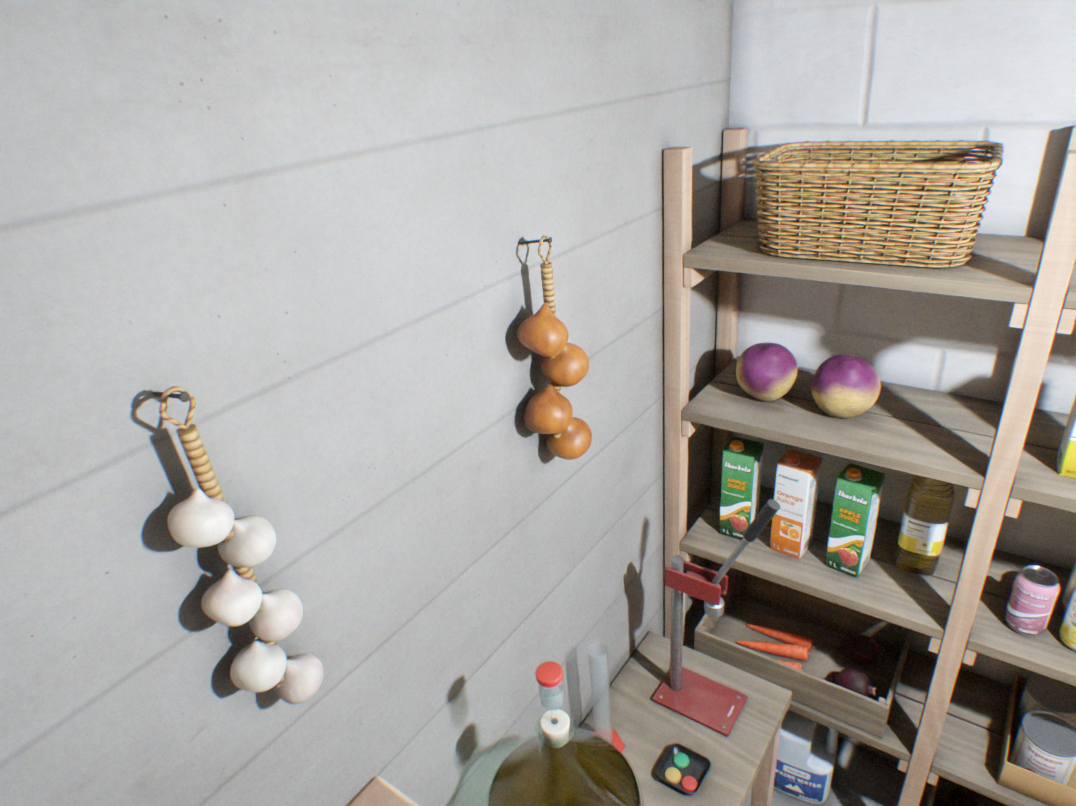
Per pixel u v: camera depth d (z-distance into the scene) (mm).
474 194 823
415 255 766
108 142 496
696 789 1256
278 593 667
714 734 1363
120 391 540
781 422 1309
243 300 609
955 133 1176
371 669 852
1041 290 945
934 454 1171
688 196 1210
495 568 1032
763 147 1370
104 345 523
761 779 1545
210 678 663
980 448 1176
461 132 784
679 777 1279
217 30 541
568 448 1020
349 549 779
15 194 457
